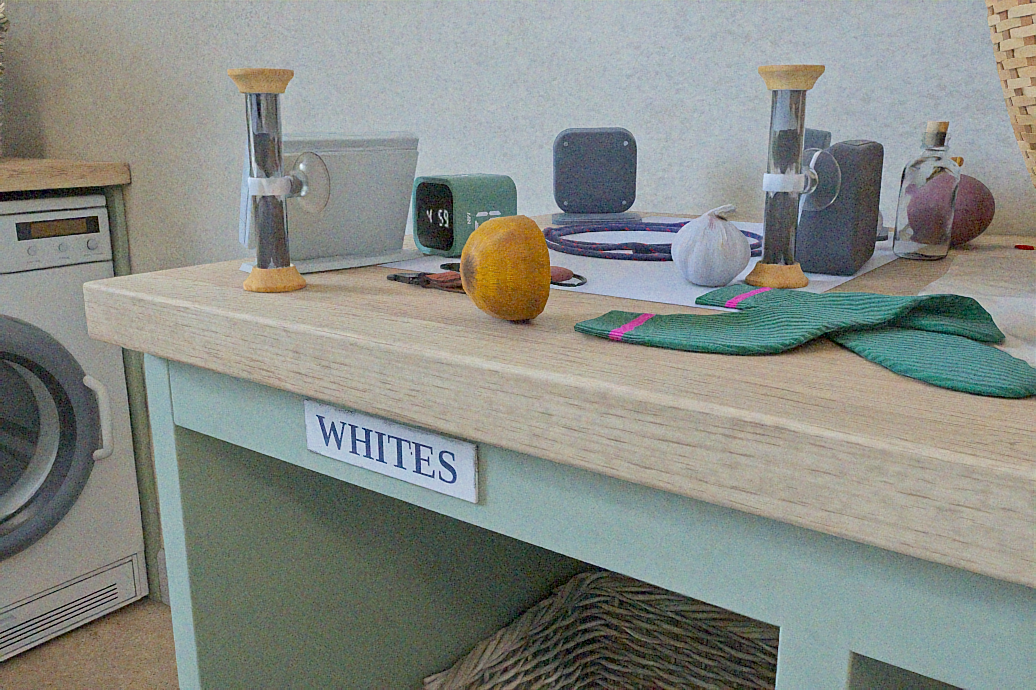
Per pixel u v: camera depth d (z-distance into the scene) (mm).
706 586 386
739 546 372
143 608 1866
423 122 1217
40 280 1615
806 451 315
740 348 403
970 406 332
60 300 1649
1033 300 521
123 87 1629
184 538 641
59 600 1731
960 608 323
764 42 921
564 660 1063
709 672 1018
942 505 290
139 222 1684
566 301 526
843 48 876
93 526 1765
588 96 1057
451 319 480
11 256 1565
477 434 408
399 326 464
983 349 392
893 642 341
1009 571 282
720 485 338
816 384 360
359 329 458
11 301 1580
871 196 625
